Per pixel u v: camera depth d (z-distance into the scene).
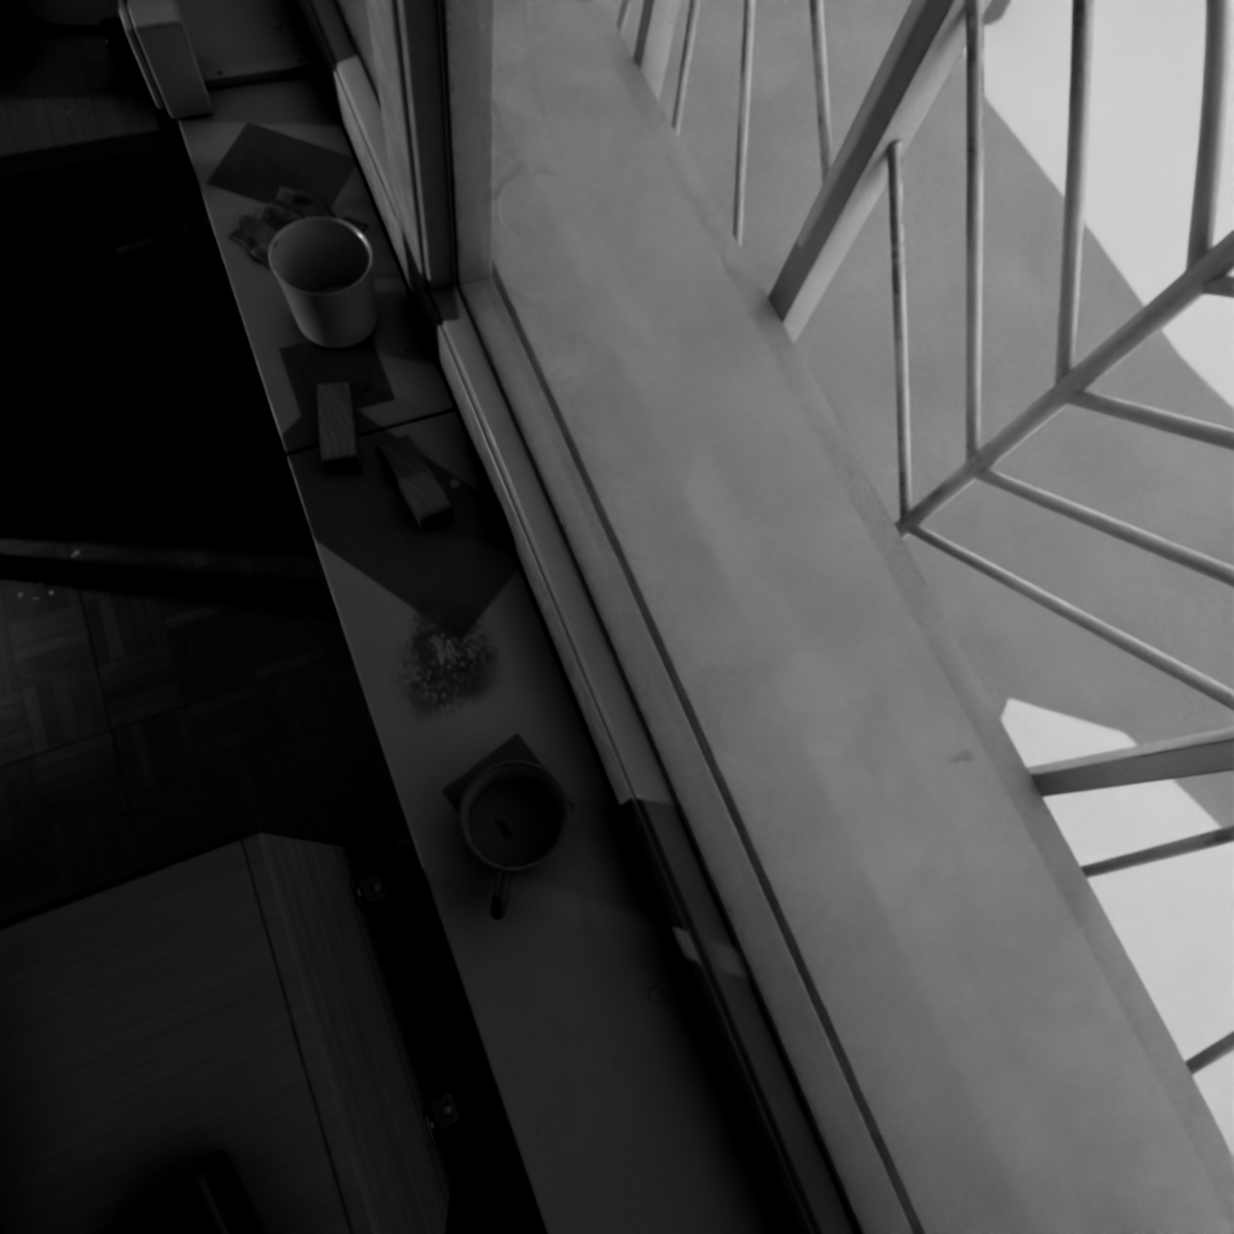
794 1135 0.509
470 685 0.650
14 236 0.935
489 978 0.580
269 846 0.397
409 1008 0.593
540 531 0.626
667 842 0.561
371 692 0.638
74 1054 0.347
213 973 0.366
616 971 0.595
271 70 0.827
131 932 0.366
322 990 0.399
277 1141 0.348
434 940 1.119
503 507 0.681
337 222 0.687
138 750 1.266
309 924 0.421
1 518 1.358
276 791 1.276
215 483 1.436
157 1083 0.348
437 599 0.672
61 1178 0.332
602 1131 0.558
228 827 1.248
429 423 0.726
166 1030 0.355
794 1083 0.511
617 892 0.614
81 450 1.324
